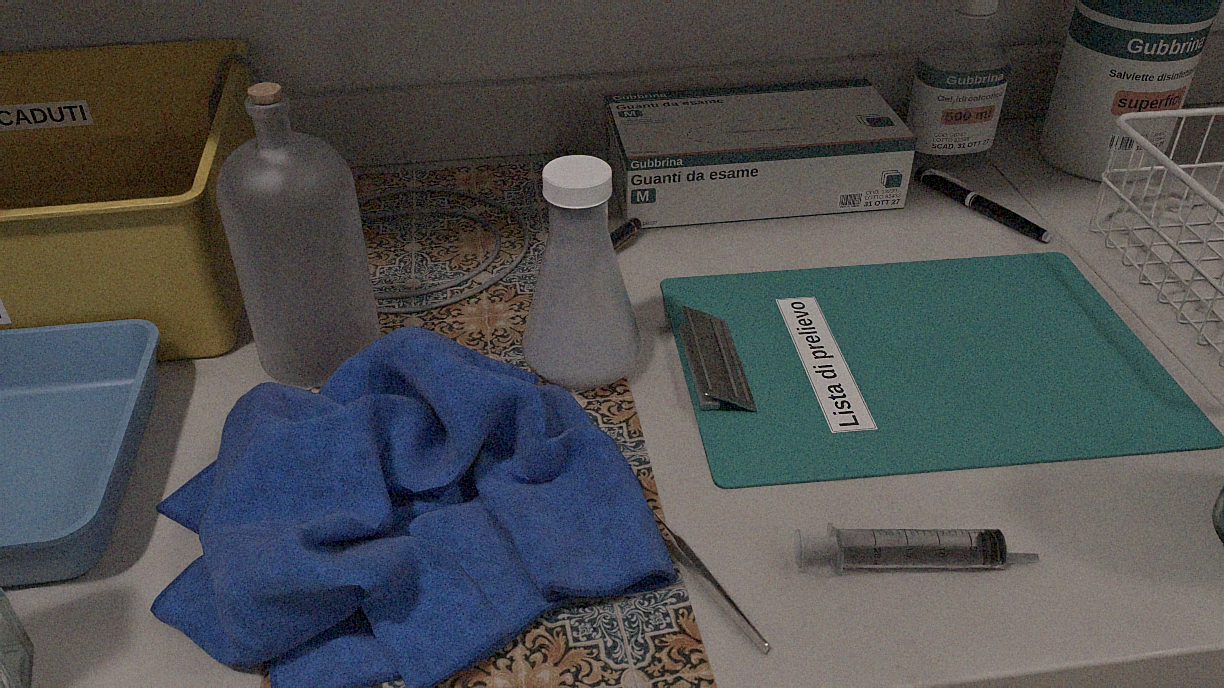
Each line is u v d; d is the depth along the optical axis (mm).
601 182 618
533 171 948
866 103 903
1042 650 530
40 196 909
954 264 812
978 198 877
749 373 706
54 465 642
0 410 685
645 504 587
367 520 549
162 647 536
